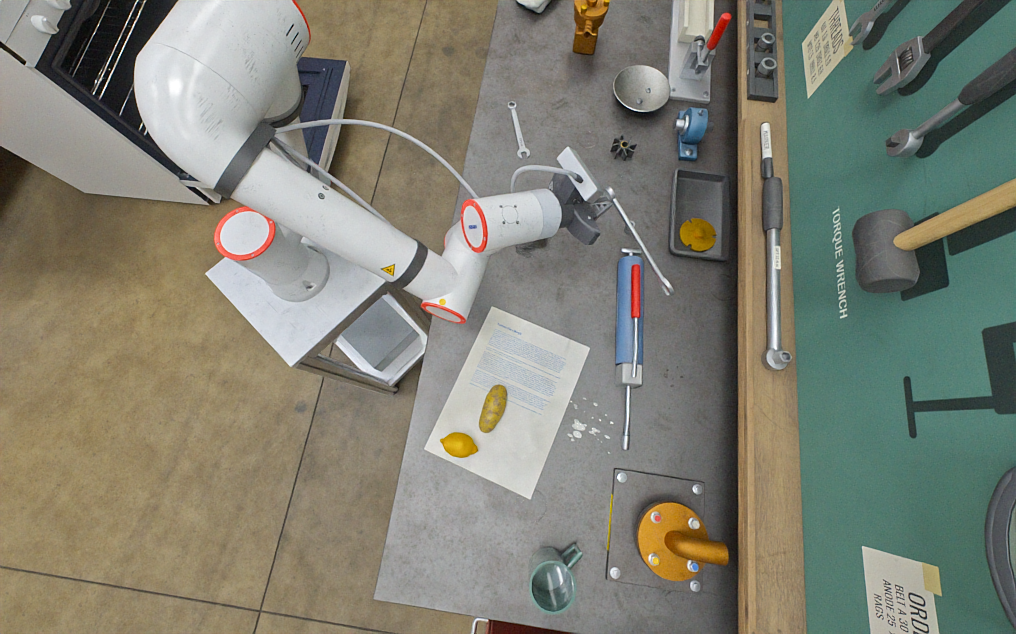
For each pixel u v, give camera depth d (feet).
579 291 3.013
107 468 5.417
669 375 2.851
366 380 4.466
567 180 2.043
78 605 4.993
